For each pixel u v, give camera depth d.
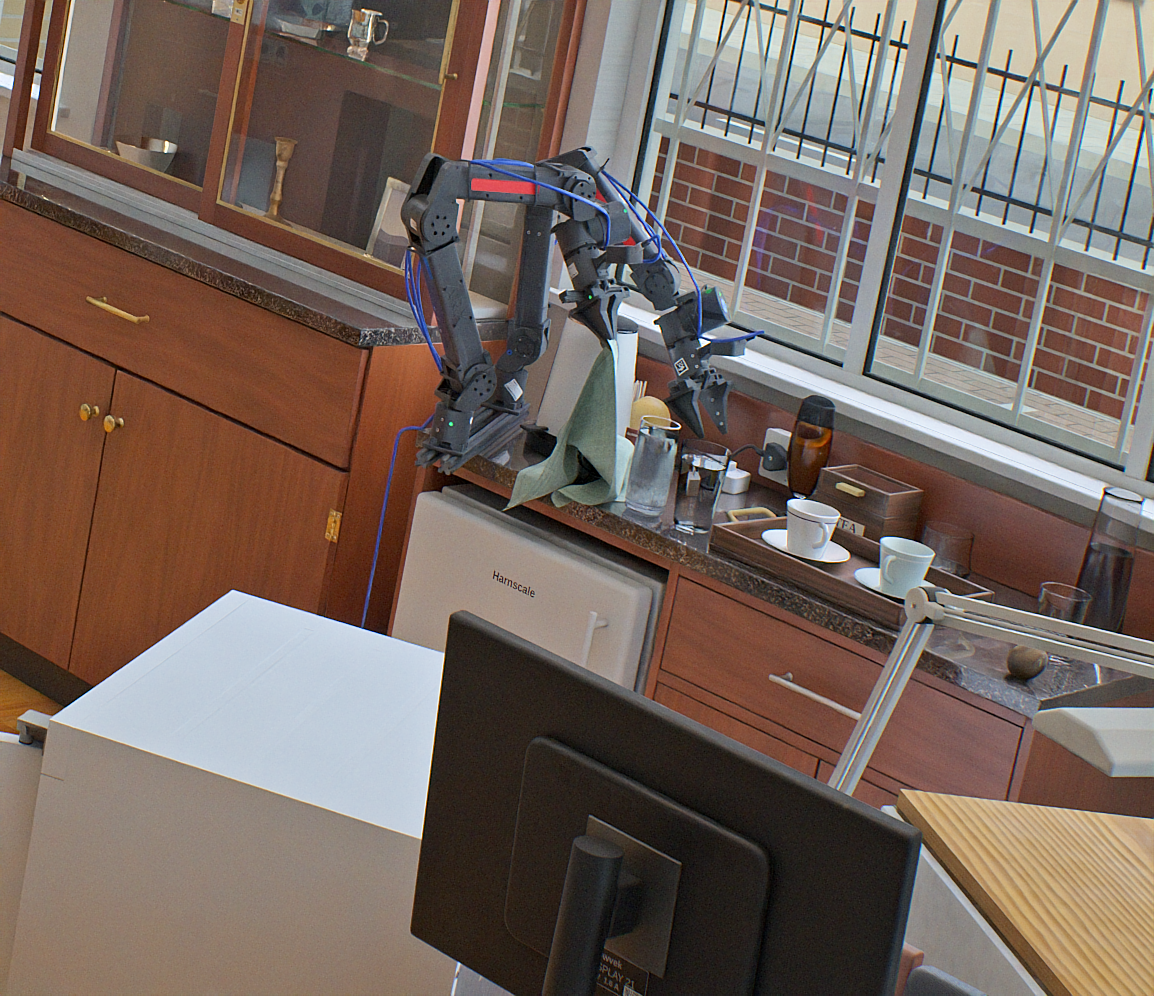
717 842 2.299
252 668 3.417
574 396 4.713
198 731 3.185
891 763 4.116
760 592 4.265
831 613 4.175
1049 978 3.048
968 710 4.023
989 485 4.540
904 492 4.505
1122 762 2.194
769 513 4.498
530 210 4.830
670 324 4.774
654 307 4.769
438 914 2.561
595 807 2.391
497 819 2.496
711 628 4.344
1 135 6.274
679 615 4.387
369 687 3.428
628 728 2.375
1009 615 2.539
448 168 4.415
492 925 2.514
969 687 4.008
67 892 3.155
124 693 3.257
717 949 2.310
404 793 3.118
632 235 4.778
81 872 3.146
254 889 3.075
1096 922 3.202
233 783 3.069
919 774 4.082
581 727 2.413
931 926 3.325
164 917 3.117
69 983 3.168
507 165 4.512
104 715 3.179
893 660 2.681
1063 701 3.975
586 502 4.496
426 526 4.701
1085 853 3.414
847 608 4.187
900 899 2.193
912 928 3.378
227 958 3.096
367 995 3.044
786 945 2.276
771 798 2.273
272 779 3.087
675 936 2.341
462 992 3.071
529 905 2.458
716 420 4.802
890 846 2.192
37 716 3.193
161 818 3.104
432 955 3.013
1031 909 3.208
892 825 2.194
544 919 2.447
